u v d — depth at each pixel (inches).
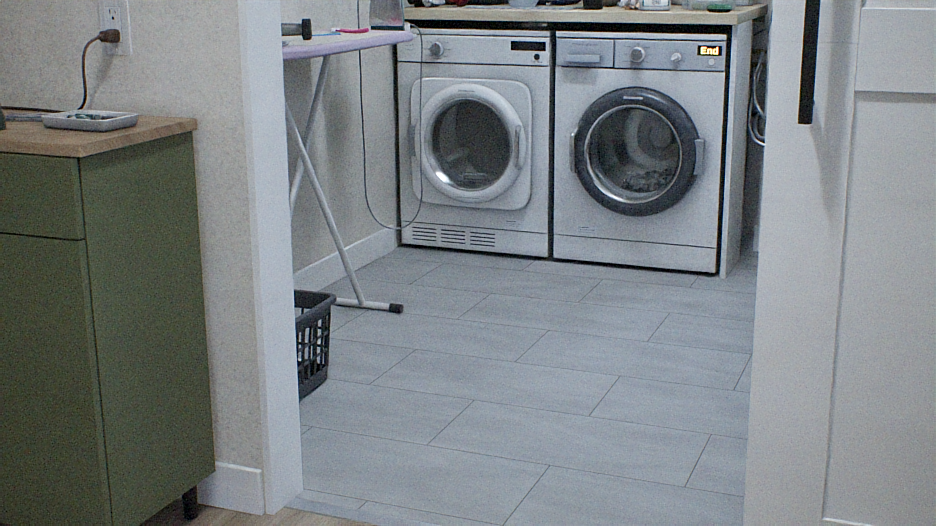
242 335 91.61
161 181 84.58
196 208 88.90
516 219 170.70
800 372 73.10
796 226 71.02
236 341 91.97
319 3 151.30
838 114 68.54
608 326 141.40
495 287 158.00
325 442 108.70
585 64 161.07
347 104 160.89
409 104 172.74
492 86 166.01
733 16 151.66
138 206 82.39
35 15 91.72
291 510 95.56
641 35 157.27
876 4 66.62
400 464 103.95
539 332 139.37
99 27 89.70
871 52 67.05
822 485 74.32
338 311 148.01
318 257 157.15
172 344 87.61
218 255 90.63
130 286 82.36
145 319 84.29
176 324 87.85
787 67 68.99
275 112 89.46
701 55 154.82
